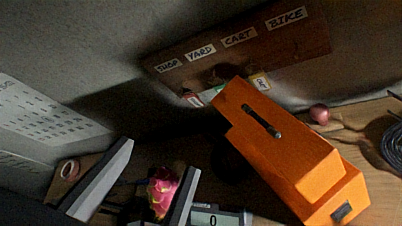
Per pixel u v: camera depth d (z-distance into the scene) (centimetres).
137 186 63.6
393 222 34.0
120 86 46.9
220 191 50.0
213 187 51.3
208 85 41.8
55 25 35.3
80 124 63.4
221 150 52.4
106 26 34.5
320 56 33.8
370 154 38.7
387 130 38.2
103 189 12.7
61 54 40.6
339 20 30.0
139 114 55.8
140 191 62.3
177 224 11.1
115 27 34.5
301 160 21.0
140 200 59.7
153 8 31.2
